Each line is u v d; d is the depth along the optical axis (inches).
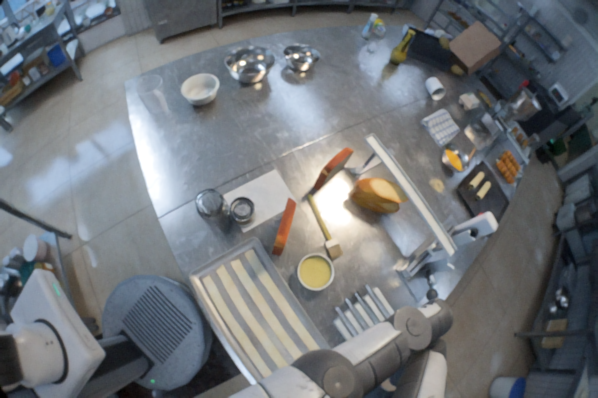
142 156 24.58
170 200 23.46
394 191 25.32
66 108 56.89
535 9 72.96
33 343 7.23
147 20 78.56
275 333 20.33
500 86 118.59
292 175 27.92
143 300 36.16
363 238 26.62
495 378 50.81
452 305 59.87
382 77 40.63
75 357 10.27
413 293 24.70
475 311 60.39
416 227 28.77
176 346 34.34
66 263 40.24
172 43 80.22
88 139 55.25
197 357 34.56
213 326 19.52
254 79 30.83
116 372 21.09
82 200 48.11
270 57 32.62
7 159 41.24
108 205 50.10
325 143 30.87
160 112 27.57
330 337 21.43
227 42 85.66
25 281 27.62
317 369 2.62
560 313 57.90
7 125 41.50
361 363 2.86
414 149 34.35
